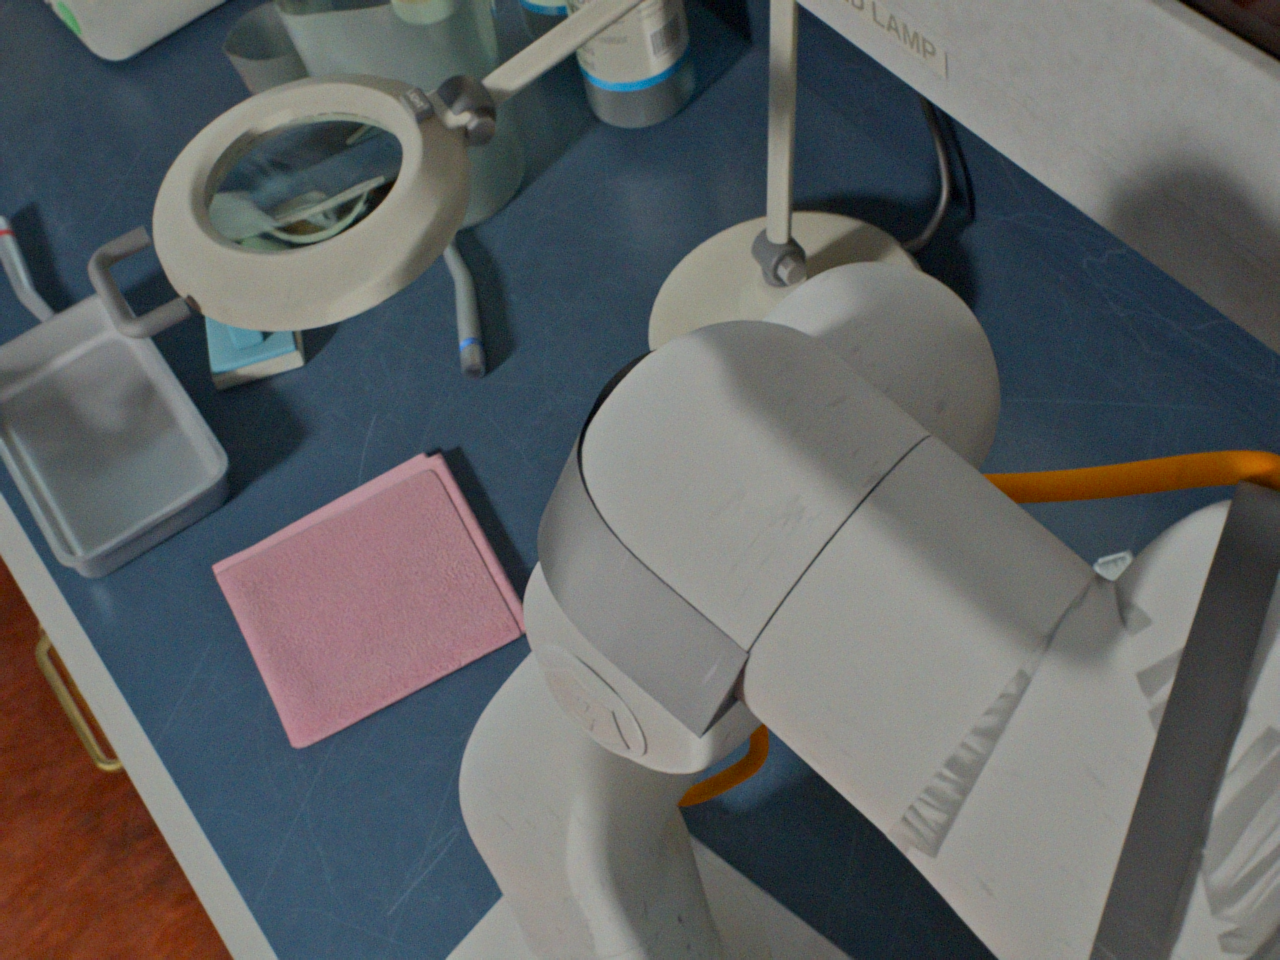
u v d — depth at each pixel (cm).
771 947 95.2
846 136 132.5
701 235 129.2
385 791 106.9
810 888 98.6
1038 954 43.5
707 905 83.0
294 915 103.2
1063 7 51.0
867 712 43.7
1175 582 42.8
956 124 121.1
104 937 206.1
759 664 45.0
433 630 111.9
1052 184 60.0
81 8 148.1
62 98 151.3
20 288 136.4
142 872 210.2
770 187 113.4
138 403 129.0
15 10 159.7
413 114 96.8
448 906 101.8
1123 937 42.1
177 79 150.2
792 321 57.2
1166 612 42.6
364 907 102.7
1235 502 43.1
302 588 115.8
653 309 123.5
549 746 70.8
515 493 118.4
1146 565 44.1
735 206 130.3
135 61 152.6
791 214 114.9
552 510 48.7
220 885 105.2
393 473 120.4
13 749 223.6
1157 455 111.3
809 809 101.4
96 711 114.4
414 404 124.5
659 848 75.2
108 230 140.7
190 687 113.8
